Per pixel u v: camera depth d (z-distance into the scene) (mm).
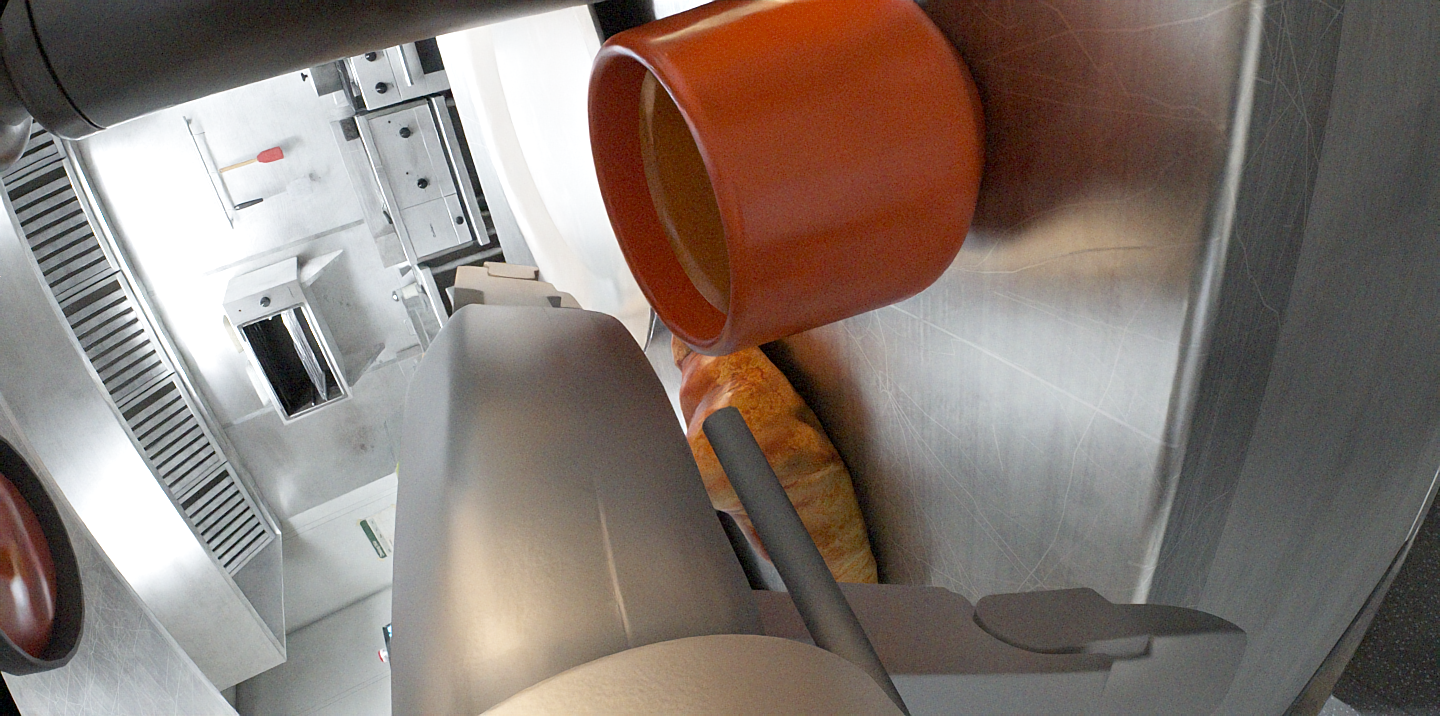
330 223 3047
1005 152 128
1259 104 92
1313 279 142
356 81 2438
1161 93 99
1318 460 216
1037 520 159
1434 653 826
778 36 104
